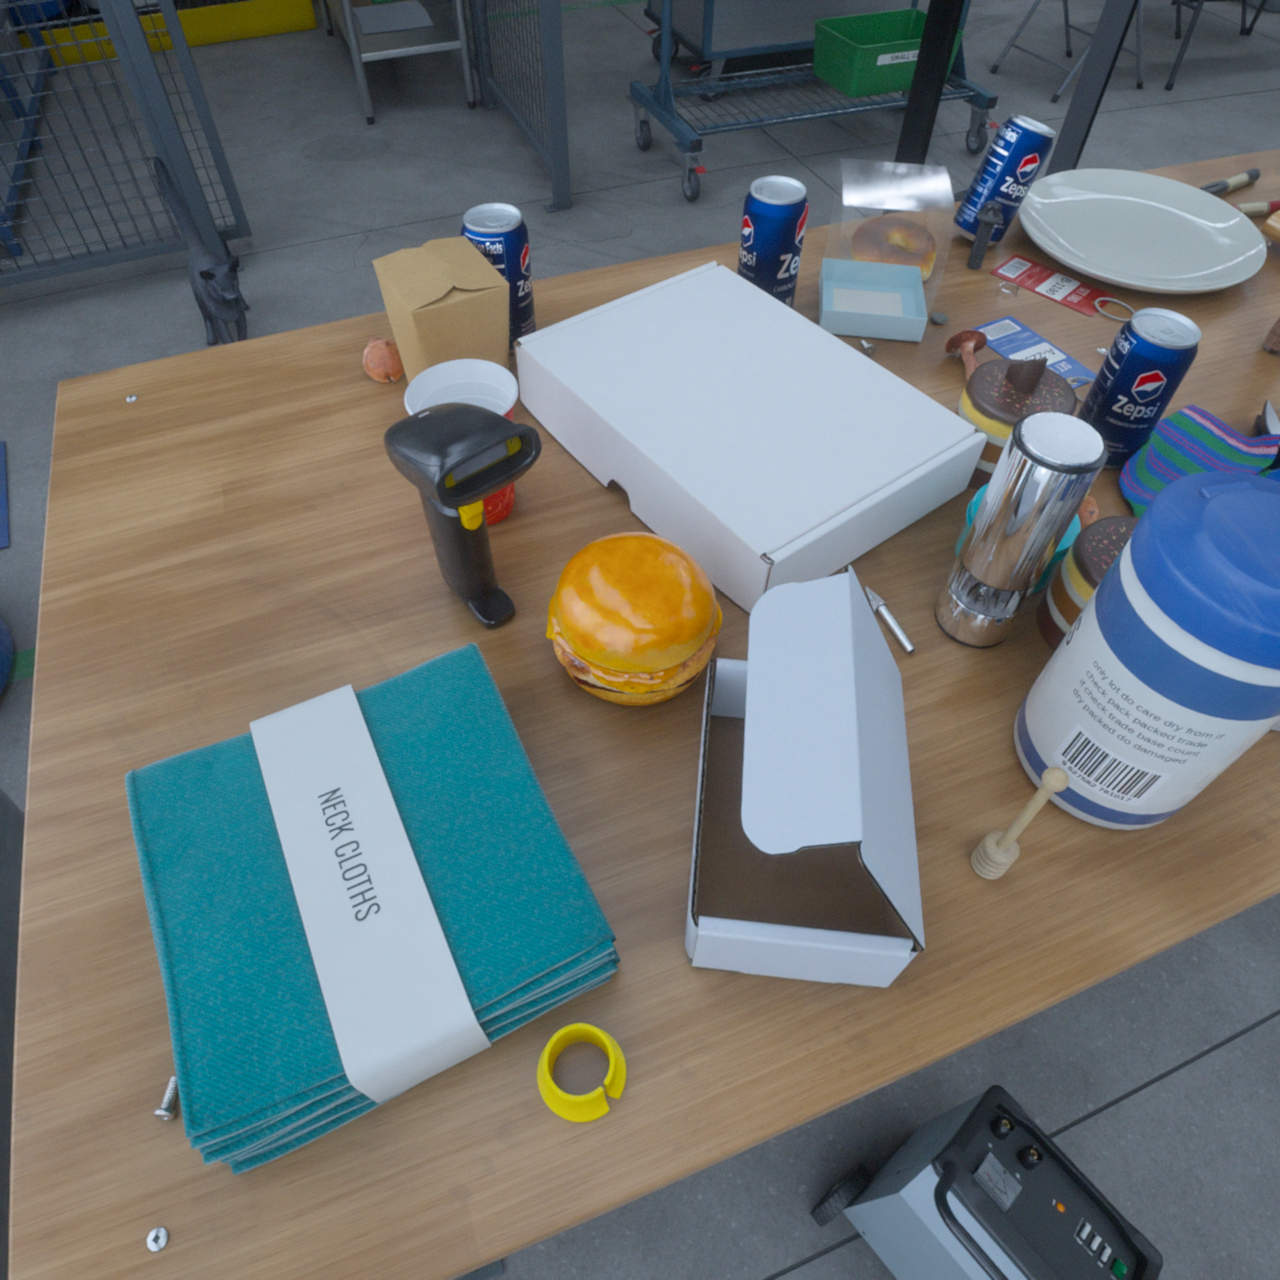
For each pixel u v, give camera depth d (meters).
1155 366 0.625
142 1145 0.401
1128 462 0.687
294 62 3.691
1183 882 0.485
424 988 0.390
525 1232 0.382
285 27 3.924
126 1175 0.393
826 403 0.663
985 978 0.452
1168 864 0.492
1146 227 0.947
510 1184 0.394
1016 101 3.424
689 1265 1.055
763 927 0.412
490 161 3.026
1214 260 0.903
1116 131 3.251
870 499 0.596
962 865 0.492
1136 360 0.630
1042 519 0.490
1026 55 3.779
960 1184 0.799
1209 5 4.366
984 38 3.917
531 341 0.715
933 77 2.002
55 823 0.506
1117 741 0.446
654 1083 0.421
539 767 0.532
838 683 0.388
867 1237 1.030
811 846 0.348
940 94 2.027
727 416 0.653
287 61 3.701
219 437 0.732
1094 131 3.246
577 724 0.552
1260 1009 1.242
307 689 0.568
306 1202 0.388
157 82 2.122
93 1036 0.432
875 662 0.439
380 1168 0.397
